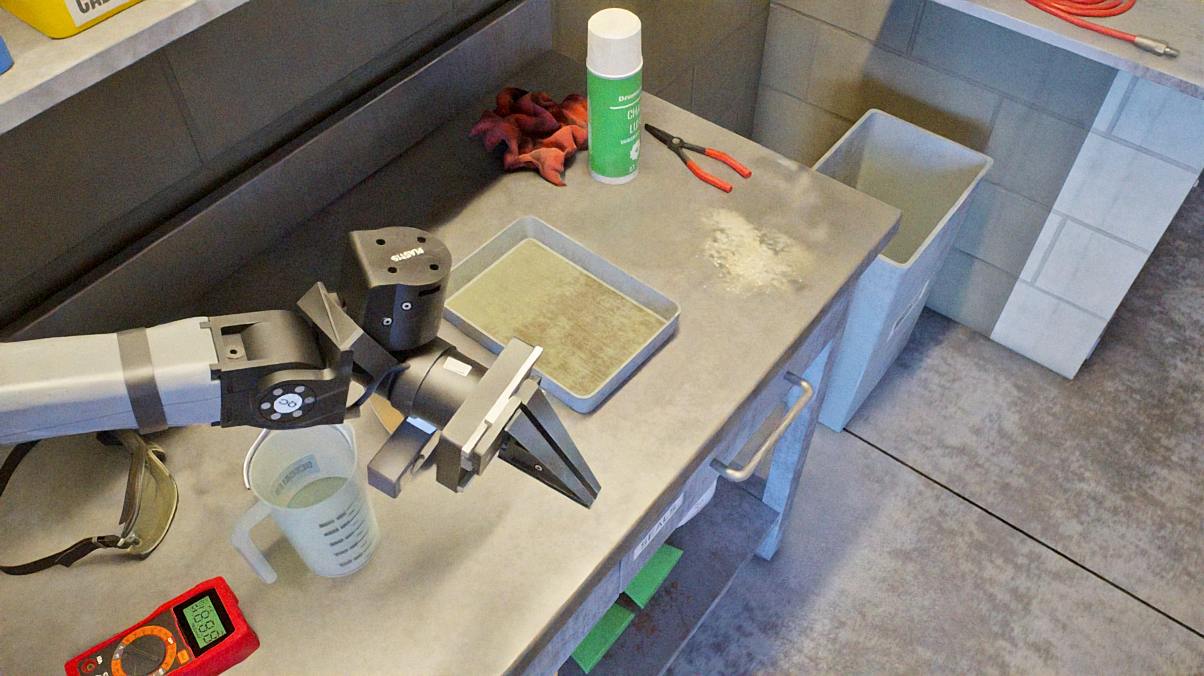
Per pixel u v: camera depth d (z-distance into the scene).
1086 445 2.027
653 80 1.778
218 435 0.972
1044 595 1.811
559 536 0.897
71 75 0.602
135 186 1.001
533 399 0.655
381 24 1.167
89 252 0.995
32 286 0.961
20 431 0.559
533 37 1.358
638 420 0.981
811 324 1.076
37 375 0.554
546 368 1.020
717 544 1.664
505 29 1.299
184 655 0.790
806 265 1.121
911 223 1.982
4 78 0.590
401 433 0.711
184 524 0.907
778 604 1.804
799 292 1.094
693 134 1.277
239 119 1.067
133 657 0.788
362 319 0.612
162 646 0.794
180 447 0.963
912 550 1.873
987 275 2.106
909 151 1.879
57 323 0.960
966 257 2.112
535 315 1.068
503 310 1.073
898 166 1.917
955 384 2.132
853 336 1.806
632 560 1.006
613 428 0.975
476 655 0.825
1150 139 1.684
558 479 0.686
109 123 0.942
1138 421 2.065
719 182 1.200
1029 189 1.904
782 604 1.803
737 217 1.174
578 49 1.533
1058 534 1.893
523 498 0.924
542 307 1.075
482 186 1.212
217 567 0.878
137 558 0.884
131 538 0.854
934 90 1.900
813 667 1.726
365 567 0.878
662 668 1.525
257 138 1.100
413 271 0.614
